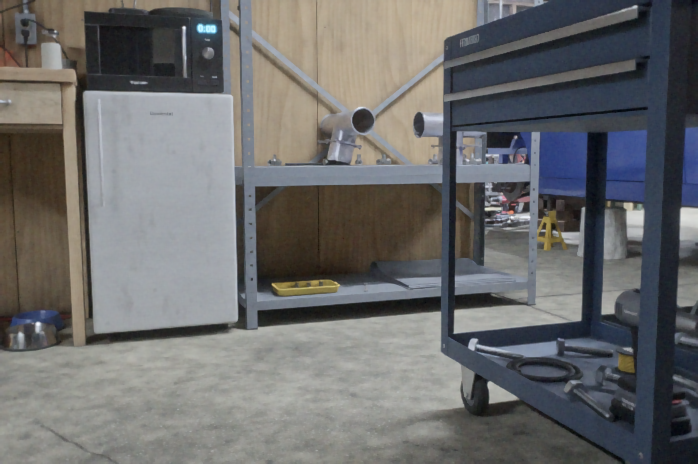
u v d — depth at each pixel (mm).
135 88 2361
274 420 1634
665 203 1005
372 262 3081
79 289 2267
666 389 1041
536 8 1277
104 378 1951
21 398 1791
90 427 1596
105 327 2287
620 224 4168
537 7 1274
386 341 2330
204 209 2357
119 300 2294
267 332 2457
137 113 2254
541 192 4650
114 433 1561
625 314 1249
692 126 1440
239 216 2933
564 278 3519
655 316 1024
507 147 5456
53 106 2174
